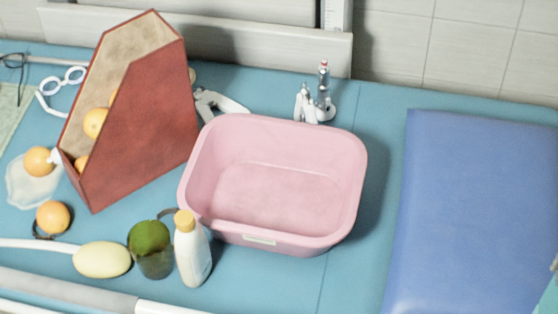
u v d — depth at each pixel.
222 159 1.439
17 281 1.100
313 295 1.268
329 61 1.603
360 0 1.654
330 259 1.314
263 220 1.372
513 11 1.571
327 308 1.251
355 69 1.832
